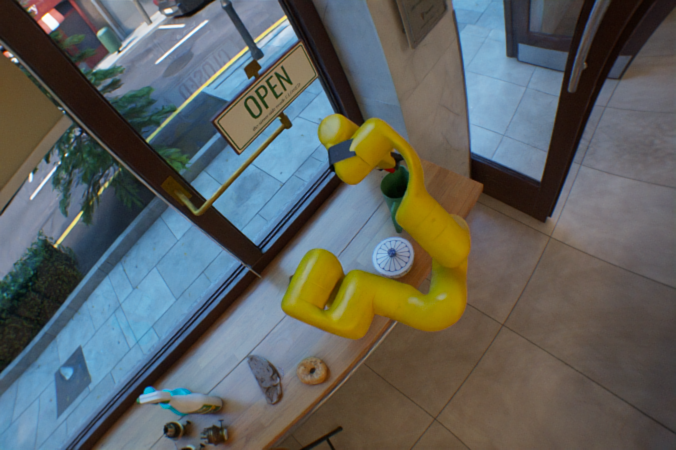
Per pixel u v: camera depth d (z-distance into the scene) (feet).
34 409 7.091
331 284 2.332
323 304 2.277
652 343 3.378
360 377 4.804
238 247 3.391
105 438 3.052
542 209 4.612
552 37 5.996
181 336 3.414
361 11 2.504
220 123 2.214
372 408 4.365
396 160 2.720
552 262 4.378
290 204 3.947
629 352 3.393
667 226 3.948
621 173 4.586
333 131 2.194
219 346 3.343
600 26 2.284
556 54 6.198
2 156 1.626
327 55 3.169
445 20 3.204
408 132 3.455
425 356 4.558
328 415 4.567
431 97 3.532
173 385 3.214
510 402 3.562
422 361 4.527
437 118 3.803
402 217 1.974
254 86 2.270
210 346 3.385
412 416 4.017
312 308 2.188
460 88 3.982
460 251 1.835
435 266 2.286
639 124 4.931
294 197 4.312
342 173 2.097
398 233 3.135
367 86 3.320
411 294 2.088
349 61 3.196
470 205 3.097
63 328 8.660
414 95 3.280
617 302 3.679
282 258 3.741
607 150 4.912
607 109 5.362
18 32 1.517
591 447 3.122
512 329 4.123
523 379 3.648
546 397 3.439
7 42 1.544
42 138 1.775
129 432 2.990
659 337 3.388
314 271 2.321
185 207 2.815
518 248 4.843
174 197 2.698
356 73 3.276
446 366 4.290
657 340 3.380
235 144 2.354
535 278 4.389
